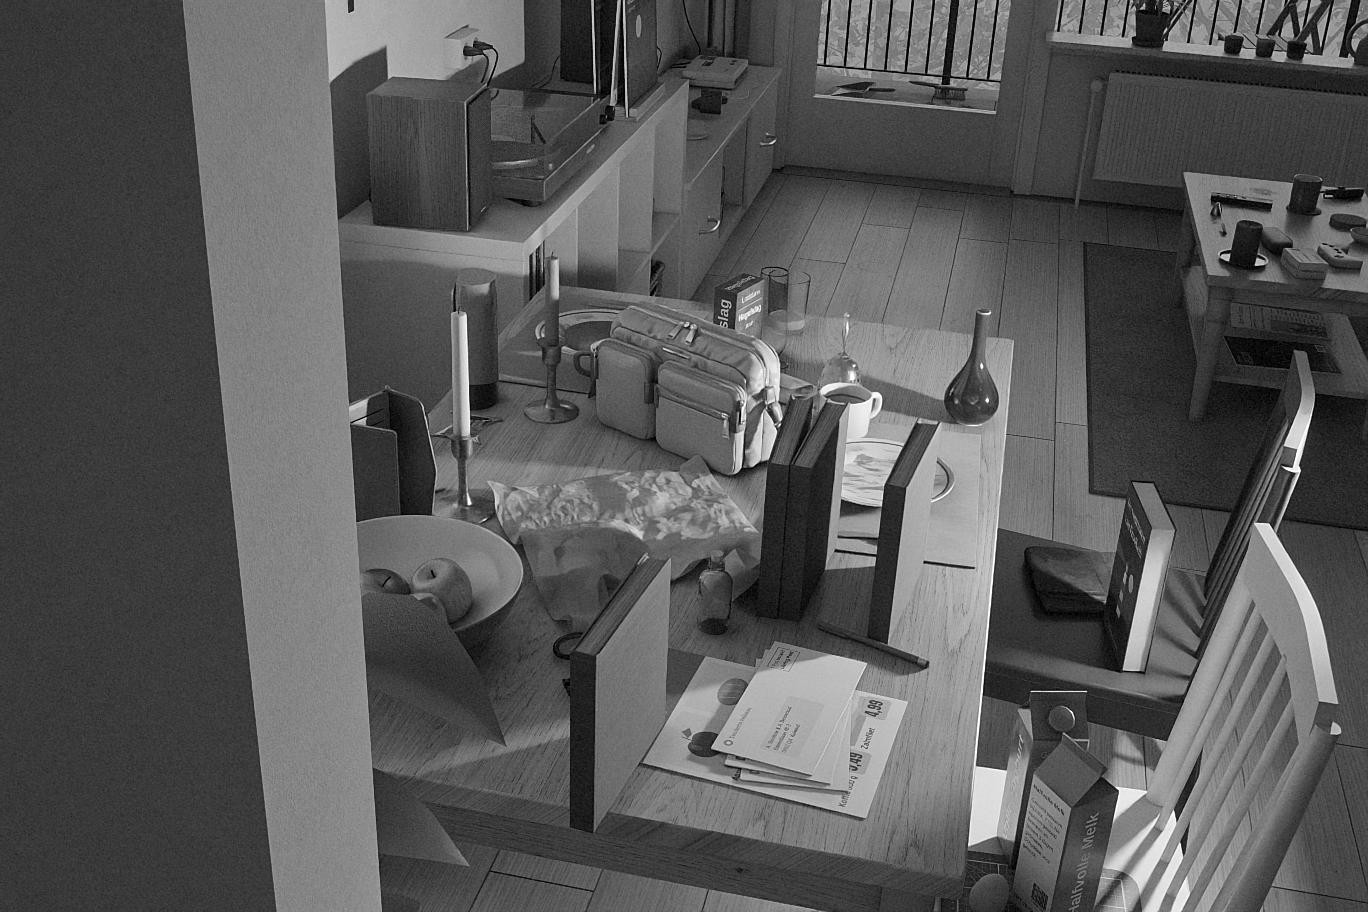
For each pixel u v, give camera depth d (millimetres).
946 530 2040
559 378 2435
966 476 2183
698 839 1497
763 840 1483
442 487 2091
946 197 5968
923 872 1452
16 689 609
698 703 1676
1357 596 3389
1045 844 1753
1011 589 2486
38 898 662
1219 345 4062
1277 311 4555
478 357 2288
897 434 2298
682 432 2181
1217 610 2277
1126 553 2295
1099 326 4783
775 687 1700
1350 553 3562
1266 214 4457
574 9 4067
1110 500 3756
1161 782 1994
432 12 3415
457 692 1029
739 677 1723
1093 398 4287
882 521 1727
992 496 2138
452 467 2155
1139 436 4076
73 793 628
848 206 5814
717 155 4752
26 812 640
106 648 588
